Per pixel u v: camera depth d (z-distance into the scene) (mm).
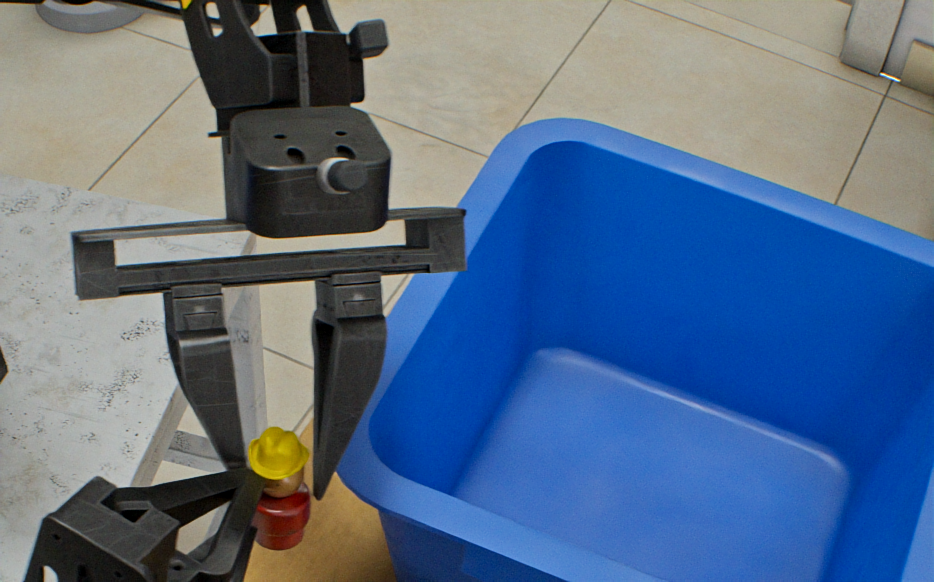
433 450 744
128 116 1989
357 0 2146
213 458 1409
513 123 1992
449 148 1959
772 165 1958
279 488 576
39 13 2113
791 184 1938
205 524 1610
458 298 706
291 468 572
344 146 453
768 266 753
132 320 1100
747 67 2079
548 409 834
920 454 671
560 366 852
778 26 2140
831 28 2144
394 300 1800
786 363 792
